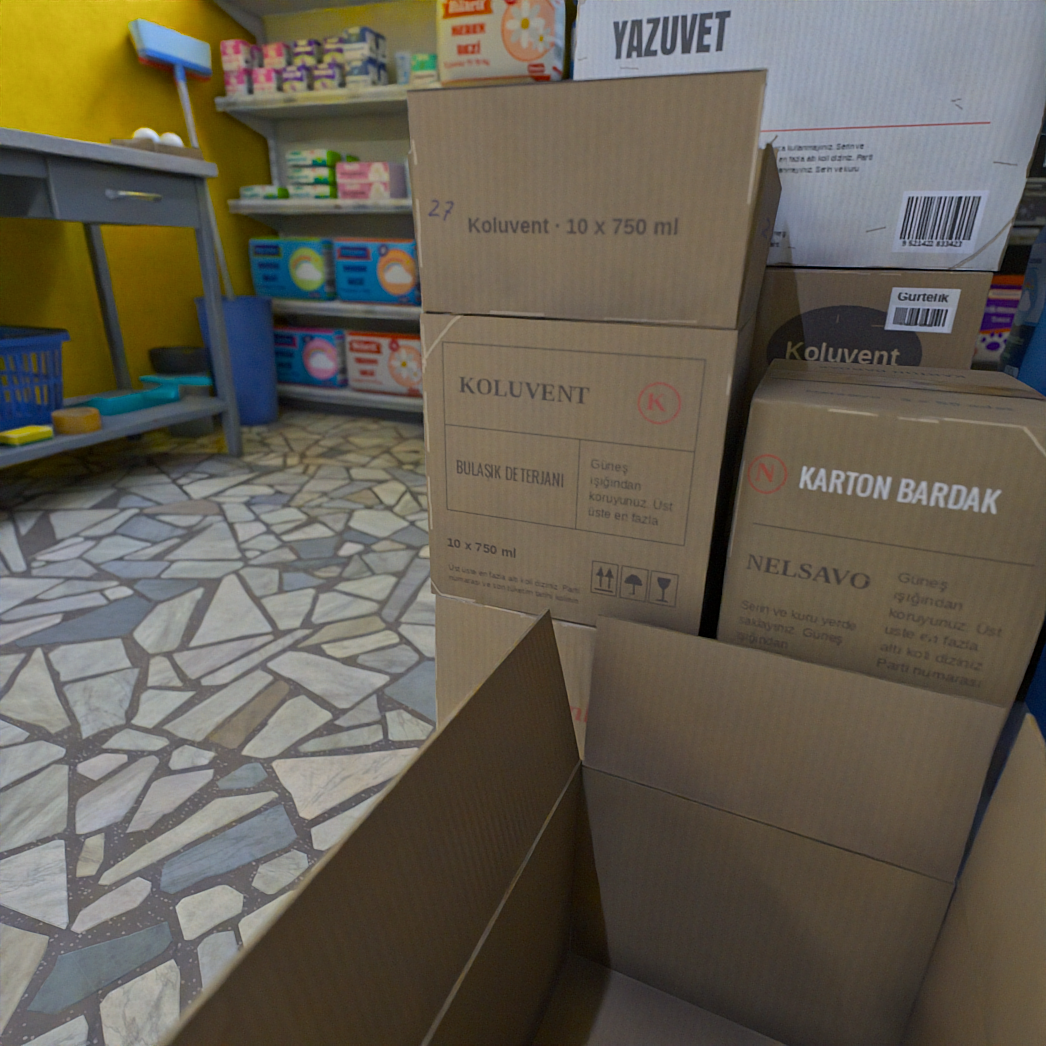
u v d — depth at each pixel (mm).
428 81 2206
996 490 425
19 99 1898
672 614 527
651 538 511
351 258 2527
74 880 710
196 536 1571
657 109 404
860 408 442
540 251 463
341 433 2497
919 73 600
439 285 498
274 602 1281
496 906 425
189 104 2261
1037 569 432
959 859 452
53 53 1962
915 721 443
